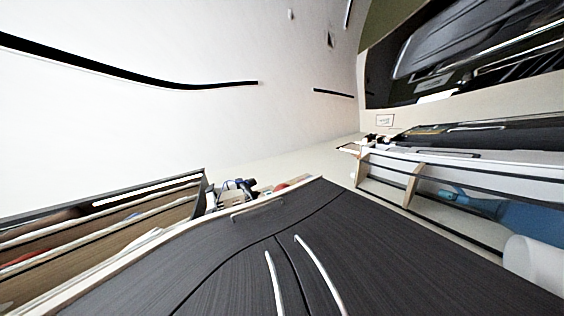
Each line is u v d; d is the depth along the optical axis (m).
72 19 1.280
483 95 2.568
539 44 4.682
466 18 1.174
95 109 1.334
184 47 1.508
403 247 0.265
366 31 3.549
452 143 1.608
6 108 1.250
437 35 1.230
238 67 1.905
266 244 0.296
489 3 1.141
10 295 0.651
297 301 0.202
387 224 0.306
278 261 0.249
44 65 1.259
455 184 0.615
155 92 1.441
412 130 2.097
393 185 1.014
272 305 0.202
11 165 1.299
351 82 3.848
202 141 1.869
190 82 1.579
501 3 1.128
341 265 0.233
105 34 1.321
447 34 1.210
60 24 1.267
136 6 1.378
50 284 0.676
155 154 1.535
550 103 2.398
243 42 1.842
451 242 0.289
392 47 5.060
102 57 1.319
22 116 1.266
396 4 3.168
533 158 0.772
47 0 1.256
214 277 0.243
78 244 0.651
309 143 3.154
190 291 0.239
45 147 1.312
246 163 2.379
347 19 3.072
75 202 1.016
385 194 0.971
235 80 1.946
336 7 2.832
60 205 1.016
